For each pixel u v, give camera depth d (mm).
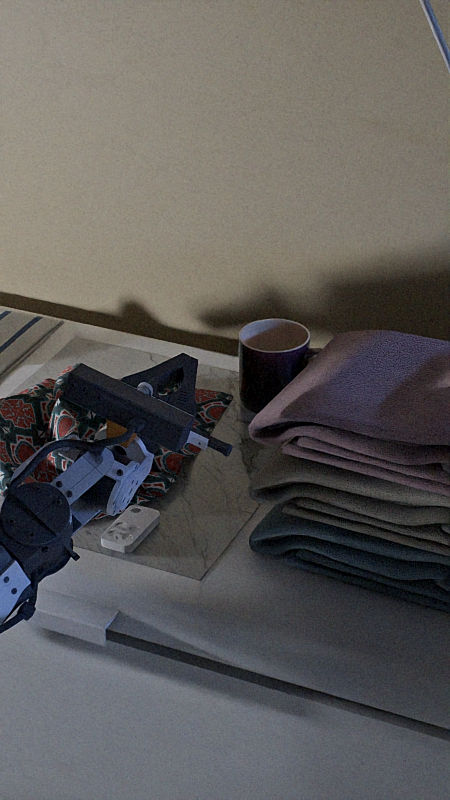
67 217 2227
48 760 1826
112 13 2046
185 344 2241
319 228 2062
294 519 1670
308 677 1588
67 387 1483
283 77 1984
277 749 1659
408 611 1620
